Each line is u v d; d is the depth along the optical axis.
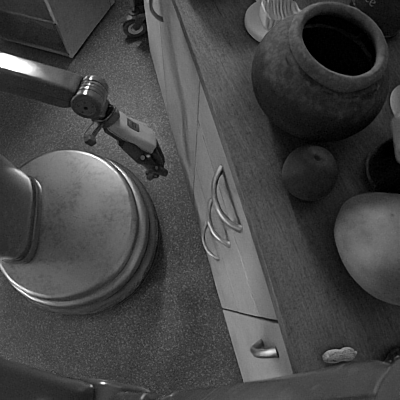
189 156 0.953
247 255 0.514
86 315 1.183
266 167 0.432
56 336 1.153
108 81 1.493
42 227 0.994
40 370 0.291
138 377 1.125
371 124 0.462
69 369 1.119
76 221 1.005
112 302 1.084
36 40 1.507
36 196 0.988
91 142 0.704
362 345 0.368
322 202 0.421
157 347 1.162
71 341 1.151
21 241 0.881
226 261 0.753
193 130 0.746
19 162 1.354
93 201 1.026
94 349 1.147
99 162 1.066
